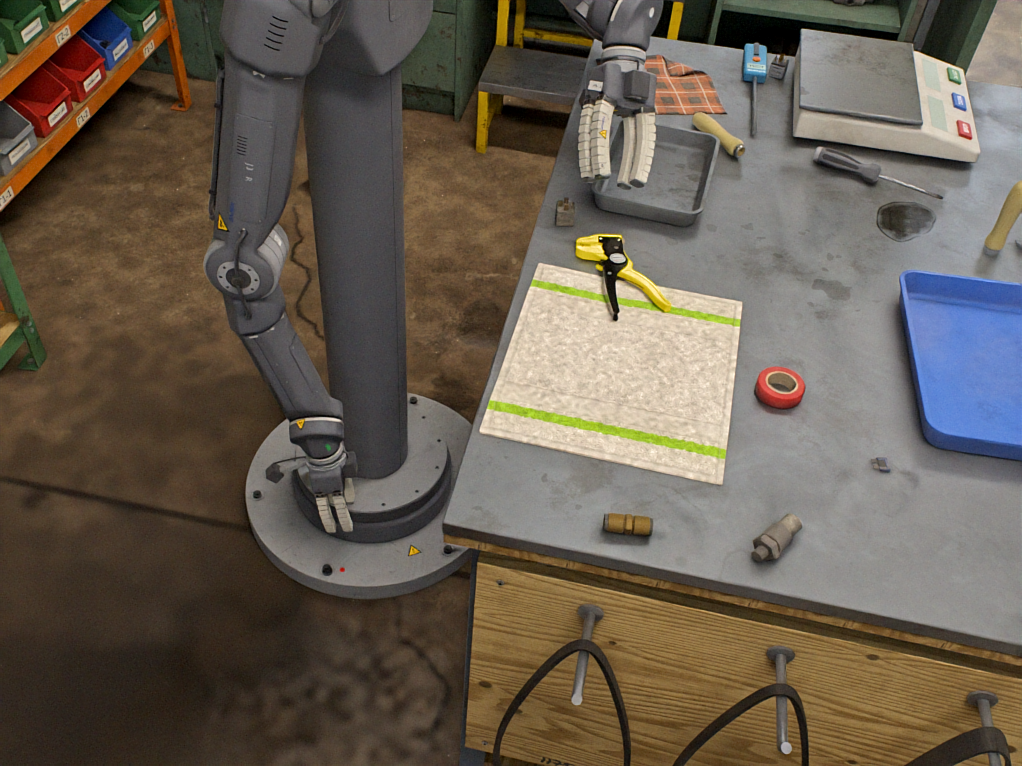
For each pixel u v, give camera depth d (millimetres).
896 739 1238
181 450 2268
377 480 2057
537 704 1373
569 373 1273
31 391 2370
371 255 1650
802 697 1219
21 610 1972
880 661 1133
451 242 2842
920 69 1770
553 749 1455
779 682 1128
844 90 1678
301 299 2643
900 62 1753
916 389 1273
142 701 1854
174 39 3083
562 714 1377
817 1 2878
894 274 1451
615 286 1372
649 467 1172
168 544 2093
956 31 2870
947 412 1258
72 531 2104
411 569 2023
